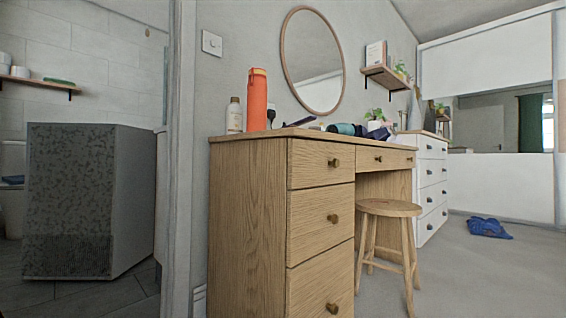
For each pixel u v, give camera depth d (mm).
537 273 1362
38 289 1136
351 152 791
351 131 935
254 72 829
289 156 574
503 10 2570
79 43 2456
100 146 1208
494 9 2552
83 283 1190
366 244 1579
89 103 2501
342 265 742
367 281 1222
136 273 1284
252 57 1069
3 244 1690
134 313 963
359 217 1622
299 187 587
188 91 836
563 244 1842
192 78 847
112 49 2652
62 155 1209
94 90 2532
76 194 1202
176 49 836
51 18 2314
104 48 2601
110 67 2635
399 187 1435
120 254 1240
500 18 2711
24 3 2181
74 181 1204
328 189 685
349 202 778
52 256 1223
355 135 979
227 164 785
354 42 1816
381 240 1505
